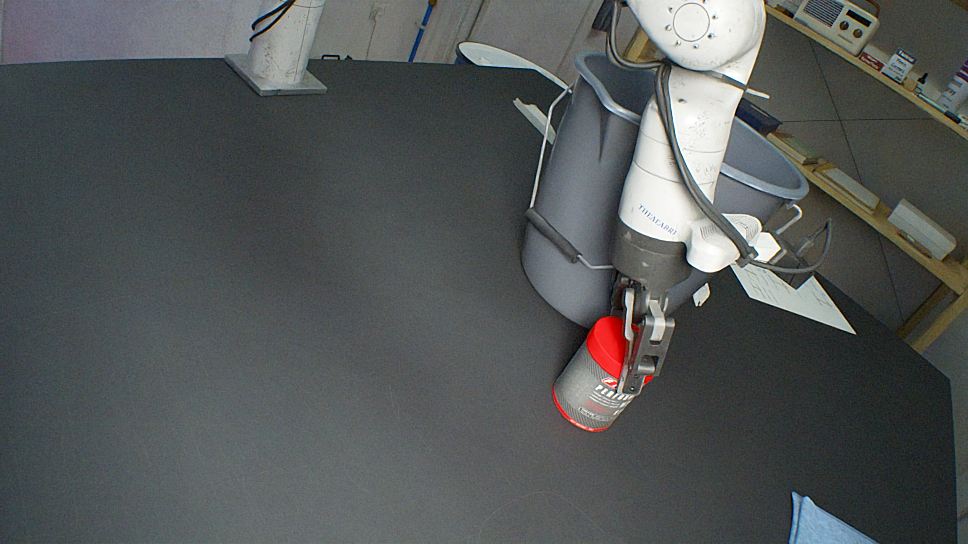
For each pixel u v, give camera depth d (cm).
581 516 49.6
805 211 201.4
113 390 40.7
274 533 37.9
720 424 67.9
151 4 140.6
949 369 177.3
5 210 48.6
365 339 56.1
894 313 187.0
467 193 87.6
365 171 80.8
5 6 145.2
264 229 62.6
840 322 109.2
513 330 66.4
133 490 35.8
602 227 62.0
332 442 45.7
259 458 41.9
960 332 173.3
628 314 50.9
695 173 43.1
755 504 59.1
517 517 47.0
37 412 36.6
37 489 32.7
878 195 184.0
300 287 58.0
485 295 69.5
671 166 43.2
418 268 68.3
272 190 68.7
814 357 92.4
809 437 73.3
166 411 41.5
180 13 141.0
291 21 83.6
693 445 62.9
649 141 43.8
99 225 52.7
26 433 35.1
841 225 194.0
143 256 52.2
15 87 63.1
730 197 55.9
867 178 185.3
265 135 77.7
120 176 59.3
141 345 44.9
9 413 35.4
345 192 74.7
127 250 51.9
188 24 142.4
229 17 139.4
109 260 50.0
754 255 43.8
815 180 160.7
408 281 65.7
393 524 42.2
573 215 64.2
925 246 156.1
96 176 57.7
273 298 55.3
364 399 50.4
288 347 51.4
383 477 45.1
